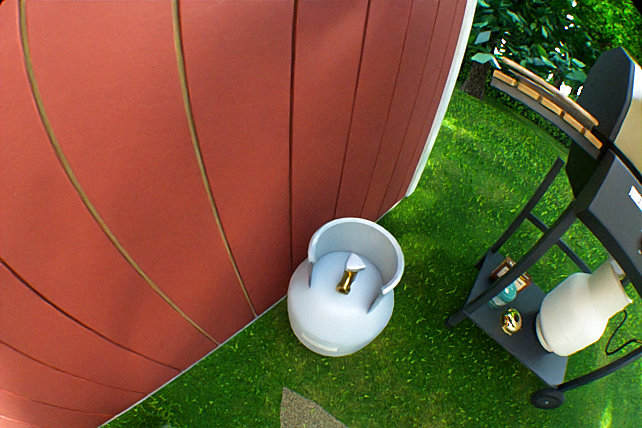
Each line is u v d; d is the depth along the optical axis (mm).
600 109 205
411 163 1055
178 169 290
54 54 76
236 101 292
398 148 826
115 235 258
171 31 163
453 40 612
